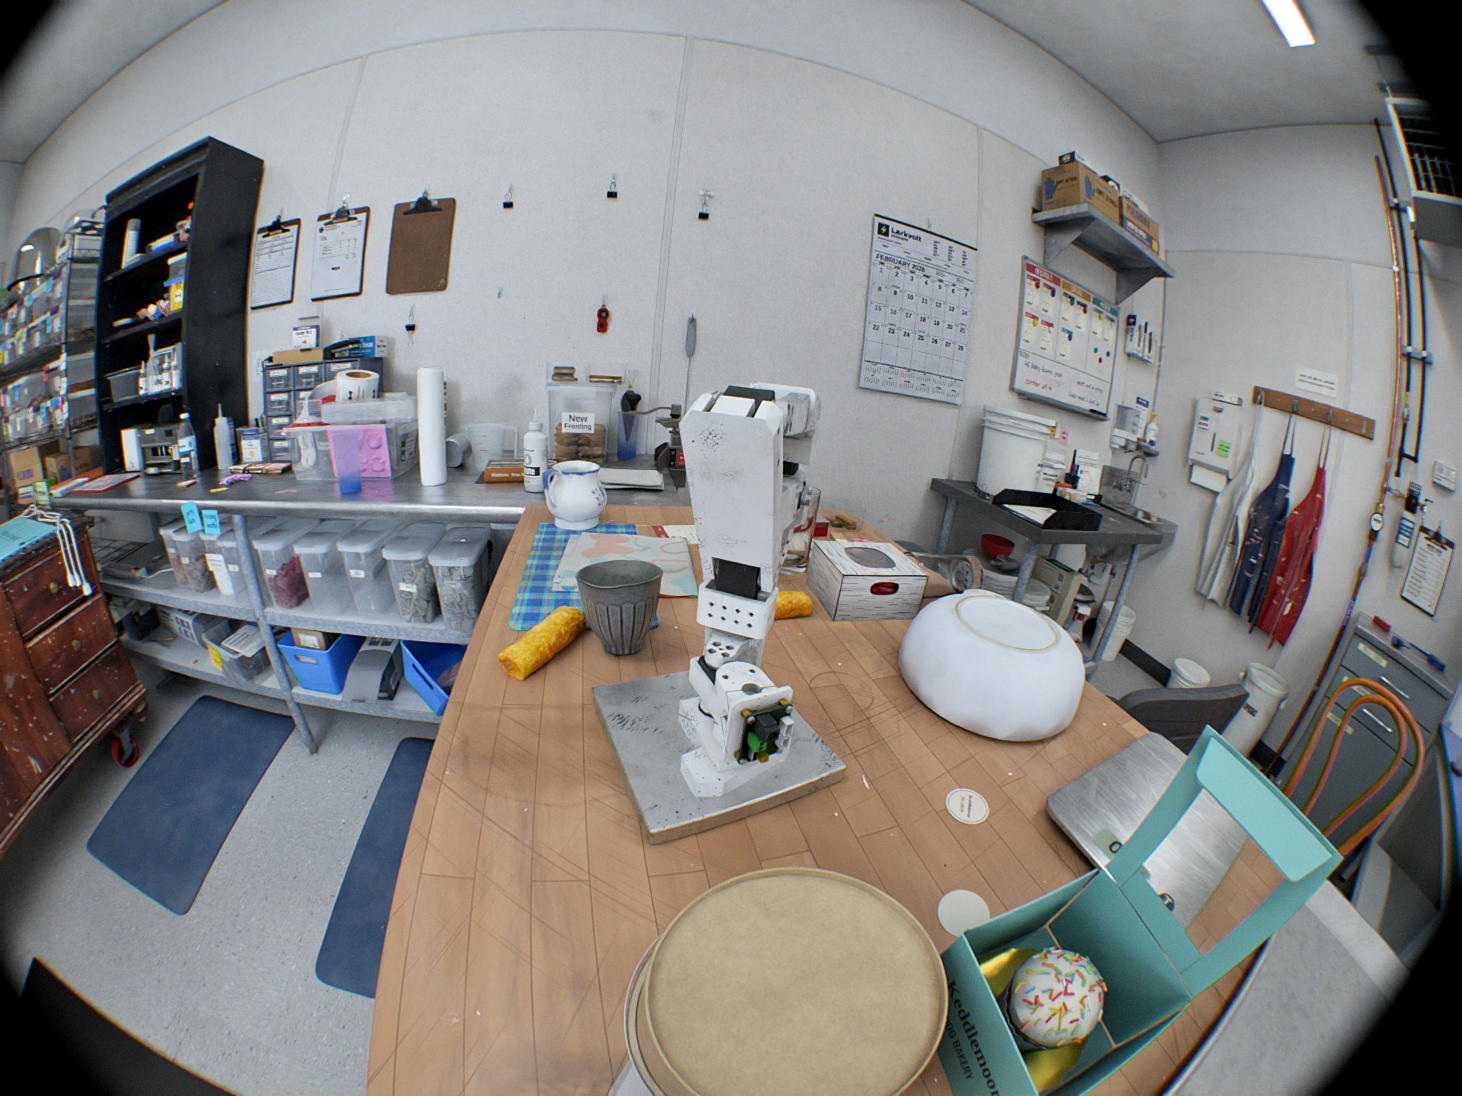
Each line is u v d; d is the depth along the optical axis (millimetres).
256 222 981
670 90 1152
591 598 428
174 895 413
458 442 1169
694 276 1396
